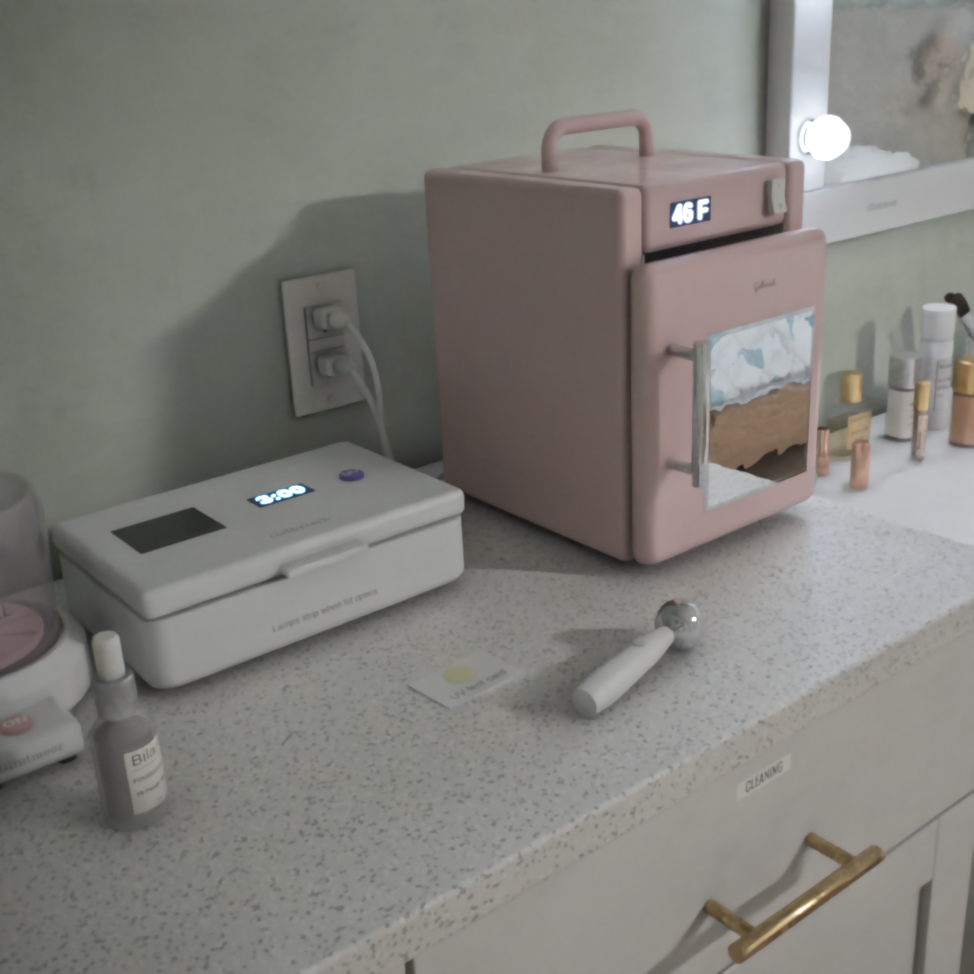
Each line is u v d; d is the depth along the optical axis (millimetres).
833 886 745
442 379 998
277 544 775
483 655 776
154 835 622
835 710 776
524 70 1084
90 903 576
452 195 923
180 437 967
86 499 931
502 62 1067
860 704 793
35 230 857
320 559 774
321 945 542
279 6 927
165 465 965
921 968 960
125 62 866
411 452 1115
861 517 951
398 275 1057
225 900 573
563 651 778
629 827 644
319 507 830
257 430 1009
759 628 793
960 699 879
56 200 861
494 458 970
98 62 855
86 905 575
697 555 902
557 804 629
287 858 600
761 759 737
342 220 1008
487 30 1049
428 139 1040
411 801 638
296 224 983
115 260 898
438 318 980
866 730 807
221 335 967
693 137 1236
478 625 817
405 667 769
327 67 965
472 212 909
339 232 1009
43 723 679
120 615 756
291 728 710
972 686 886
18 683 695
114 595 763
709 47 1218
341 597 806
